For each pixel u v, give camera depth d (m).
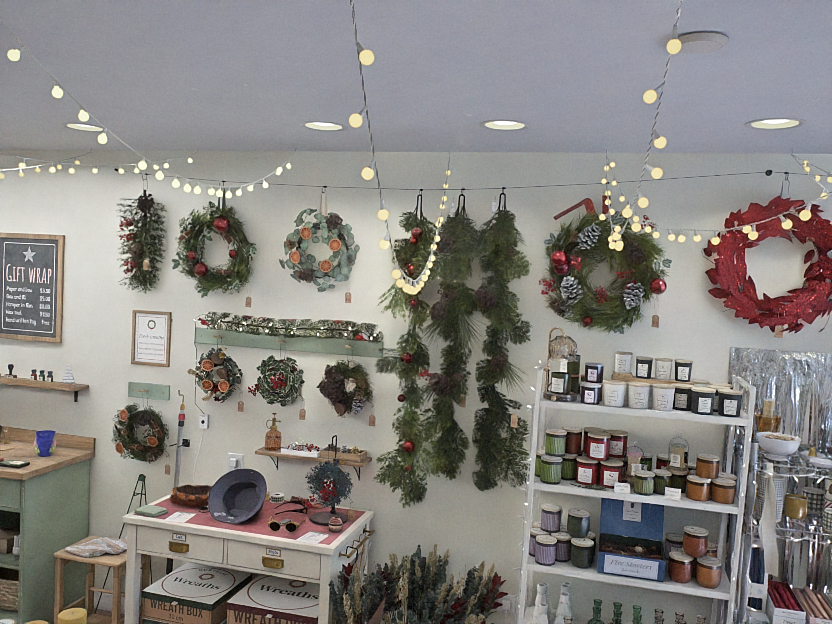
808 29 1.586
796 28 1.584
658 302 3.131
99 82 2.375
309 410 3.571
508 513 3.332
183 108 2.704
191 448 3.750
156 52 2.006
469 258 3.304
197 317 3.715
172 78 2.277
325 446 3.556
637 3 1.490
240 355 3.659
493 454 3.199
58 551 3.504
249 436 3.661
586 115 2.492
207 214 3.681
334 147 3.379
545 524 2.980
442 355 3.283
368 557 3.517
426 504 3.432
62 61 2.145
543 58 1.885
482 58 1.911
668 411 2.727
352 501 3.528
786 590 2.884
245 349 3.651
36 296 3.953
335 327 3.440
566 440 2.963
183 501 3.384
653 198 3.122
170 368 3.766
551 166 3.229
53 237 3.901
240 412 3.670
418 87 2.236
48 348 3.959
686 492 2.773
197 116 2.836
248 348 3.646
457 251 3.298
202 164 3.678
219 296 3.678
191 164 3.695
